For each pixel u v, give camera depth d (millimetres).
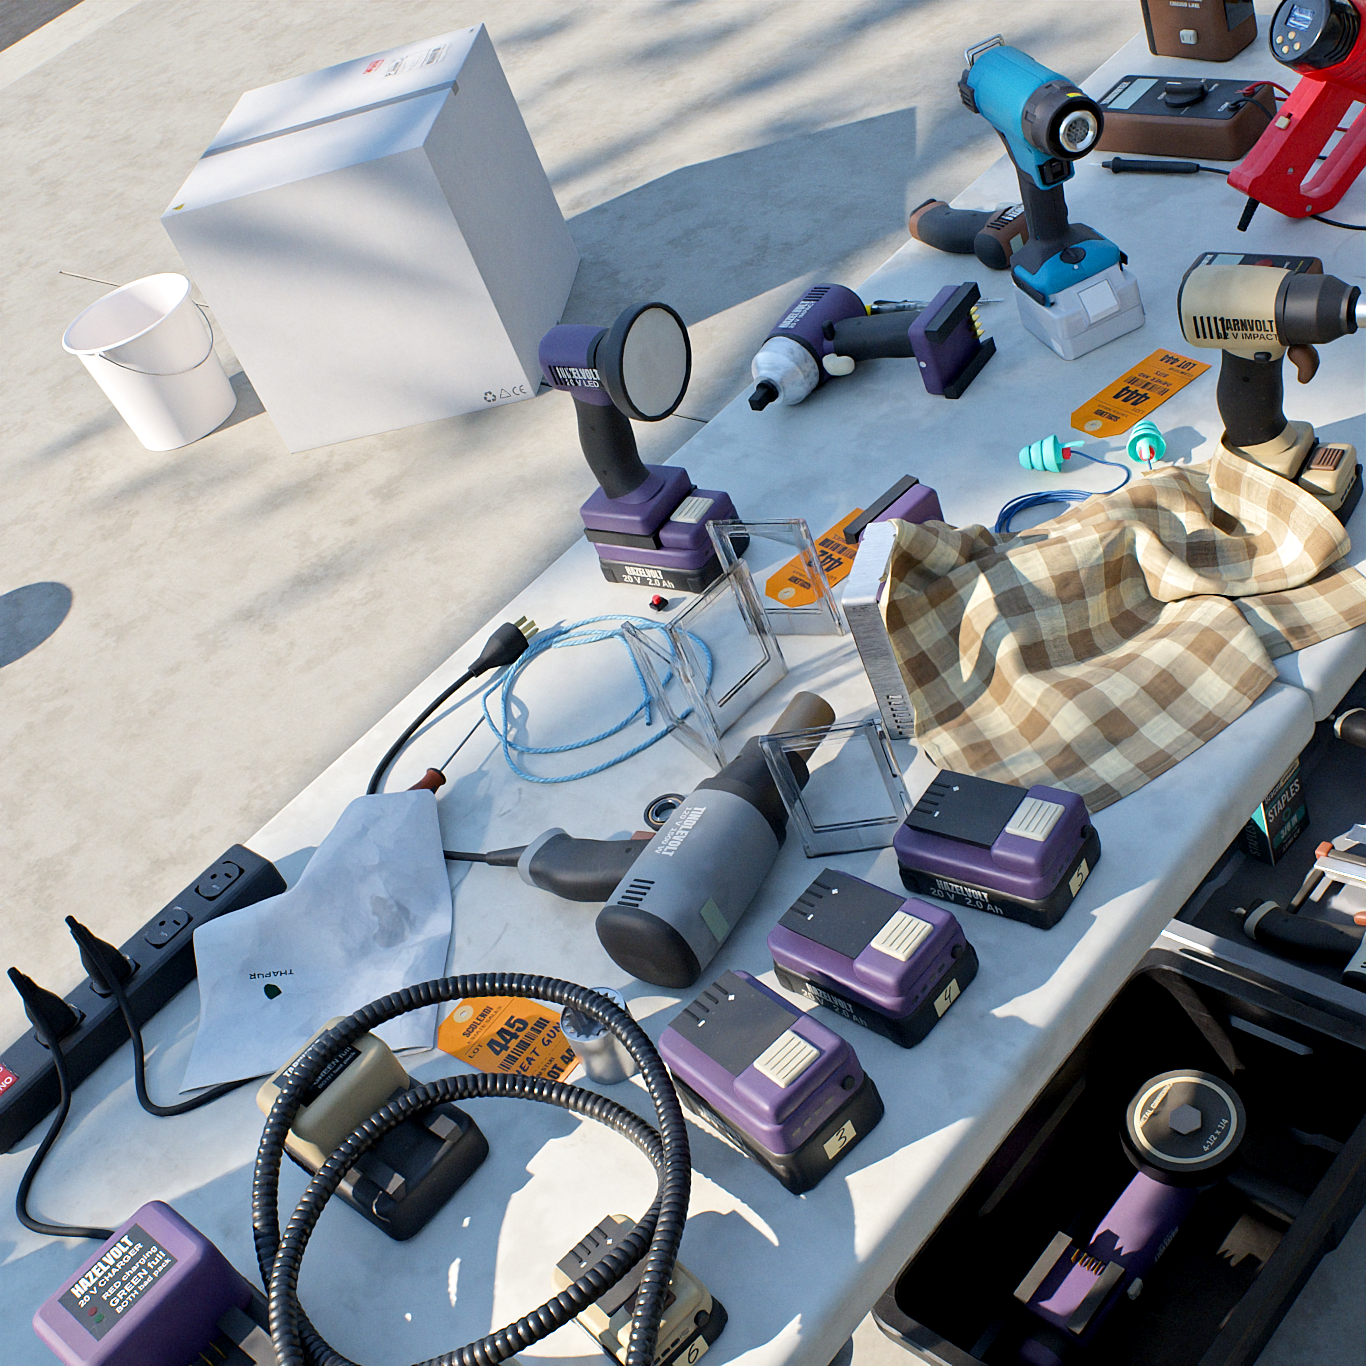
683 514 1576
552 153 4364
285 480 3601
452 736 1559
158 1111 1334
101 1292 1109
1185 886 1225
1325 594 1345
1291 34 1629
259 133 3527
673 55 4571
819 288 1780
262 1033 1351
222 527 3543
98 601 3487
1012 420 1635
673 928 1222
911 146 3789
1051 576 1360
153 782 2992
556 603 1654
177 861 2818
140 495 3752
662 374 1488
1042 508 1529
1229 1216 1834
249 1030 1359
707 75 4409
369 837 1419
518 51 4947
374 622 3129
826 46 4307
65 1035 1382
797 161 3909
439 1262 1164
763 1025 1118
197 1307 1111
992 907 1218
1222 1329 1588
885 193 3675
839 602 1524
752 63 4374
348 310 3442
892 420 1696
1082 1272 1757
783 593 1556
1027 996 1168
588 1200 1162
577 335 1497
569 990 1208
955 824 1217
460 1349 1019
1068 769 1299
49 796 3059
